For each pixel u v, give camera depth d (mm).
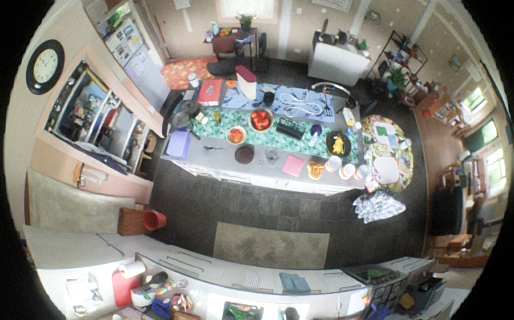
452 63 1127
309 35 2309
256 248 1877
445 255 1208
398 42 1607
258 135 1404
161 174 2217
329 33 2148
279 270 1584
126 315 495
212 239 1919
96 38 655
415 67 1936
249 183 2176
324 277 1344
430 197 1949
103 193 1182
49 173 471
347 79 2577
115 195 1377
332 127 1430
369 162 1462
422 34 1186
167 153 1348
